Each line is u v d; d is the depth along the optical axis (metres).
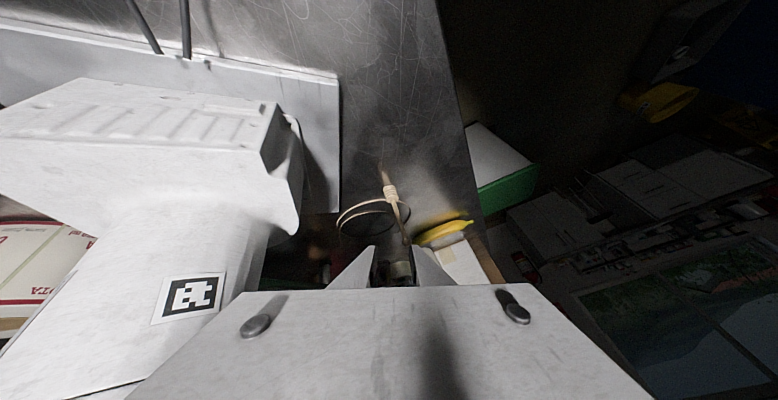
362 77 0.168
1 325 0.184
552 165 2.102
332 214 0.322
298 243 0.369
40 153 0.084
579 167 2.321
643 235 1.878
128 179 0.103
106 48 0.110
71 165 0.090
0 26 0.096
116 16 0.110
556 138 1.721
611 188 2.147
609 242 2.003
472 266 0.570
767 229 1.914
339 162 0.237
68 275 0.087
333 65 0.156
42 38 0.102
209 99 0.127
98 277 0.083
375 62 0.162
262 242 0.143
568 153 1.987
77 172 0.093
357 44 0.149
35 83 0.113
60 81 0.115
